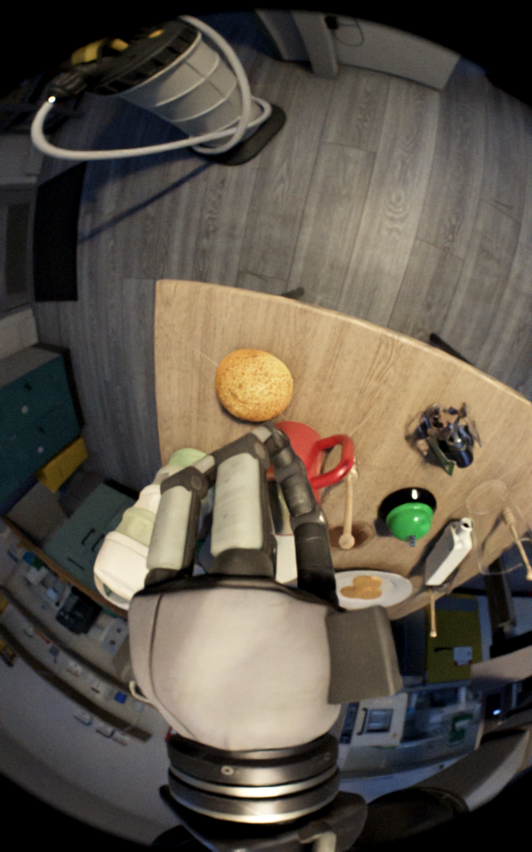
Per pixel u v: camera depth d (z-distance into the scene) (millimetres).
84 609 1223
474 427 196
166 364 270
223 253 801
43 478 1591
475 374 182
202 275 869
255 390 218
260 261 792
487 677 279
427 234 571
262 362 214
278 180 595
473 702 927
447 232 539
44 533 1739
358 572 373
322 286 791
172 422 317
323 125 414
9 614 1079
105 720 691
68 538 1363
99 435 1639
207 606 54
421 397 213
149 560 88
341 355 215
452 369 188
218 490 92
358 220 621
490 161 276
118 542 210
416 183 471
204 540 359
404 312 755
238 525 76
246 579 61
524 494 224
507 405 183
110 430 1562
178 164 593
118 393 1347
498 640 427
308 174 559
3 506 1305
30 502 1547
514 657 262
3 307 940
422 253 617
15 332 1113
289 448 155
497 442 207
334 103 332
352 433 256
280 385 219
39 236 838
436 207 499
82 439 1742
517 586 1415
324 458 252
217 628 51
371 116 338
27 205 675
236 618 53
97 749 528
